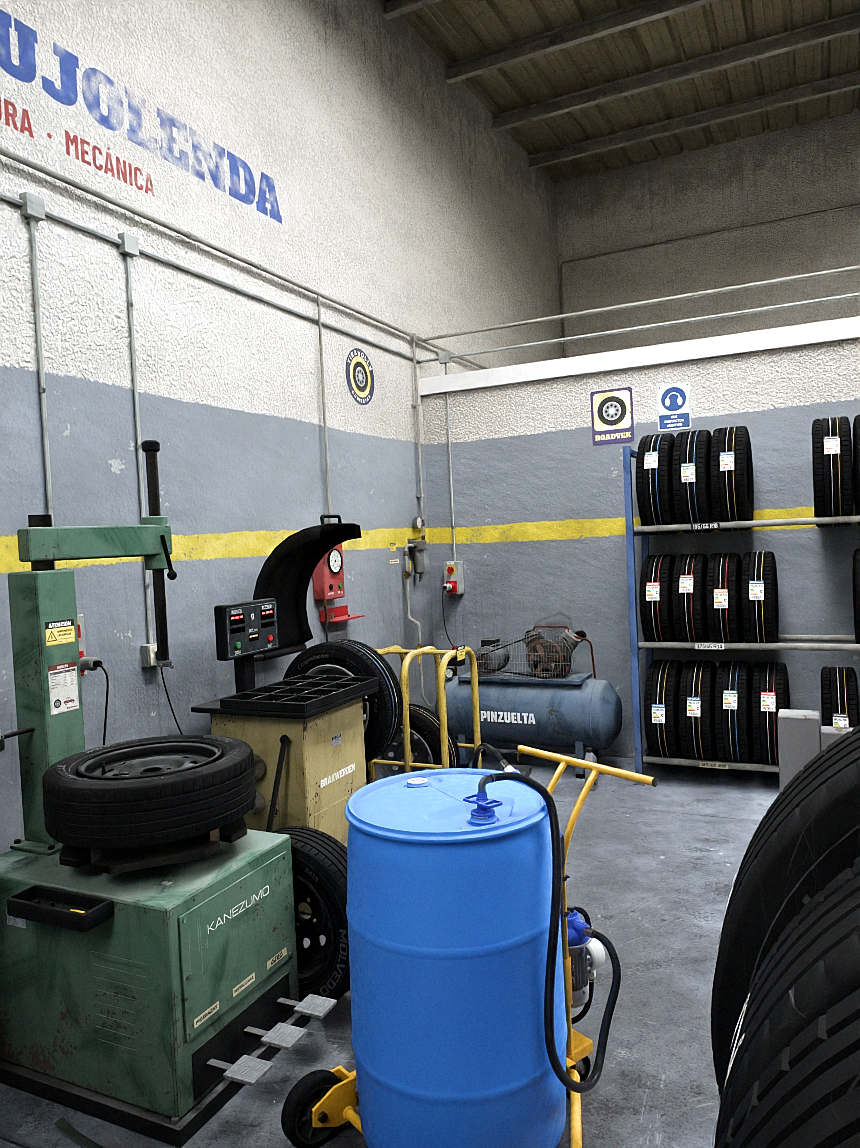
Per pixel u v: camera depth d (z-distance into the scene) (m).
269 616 3.780
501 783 2.099
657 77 6.972
